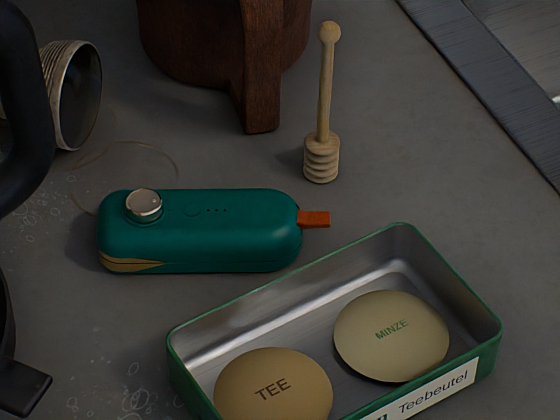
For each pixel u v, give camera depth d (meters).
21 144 0.699
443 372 0.689
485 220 0.797
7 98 0.674
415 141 0.839
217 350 0.727
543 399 0.715
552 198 0.809
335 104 0.859
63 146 0.806
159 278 0.766
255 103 0.816
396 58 0.888
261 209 0.762
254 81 0.803
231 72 0.849
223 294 0.759
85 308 0.751
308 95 0.864
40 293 0.758
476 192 0.811
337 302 0.751
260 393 0.700
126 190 0.772
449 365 0.687
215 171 0.820
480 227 0.793
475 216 0.799
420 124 0.848
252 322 0.733
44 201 0.803
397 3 0.924
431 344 0.724
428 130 0.845
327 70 0.759
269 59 0.792
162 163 0.824
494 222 0.796
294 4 0.829
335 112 0.855
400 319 0.733
